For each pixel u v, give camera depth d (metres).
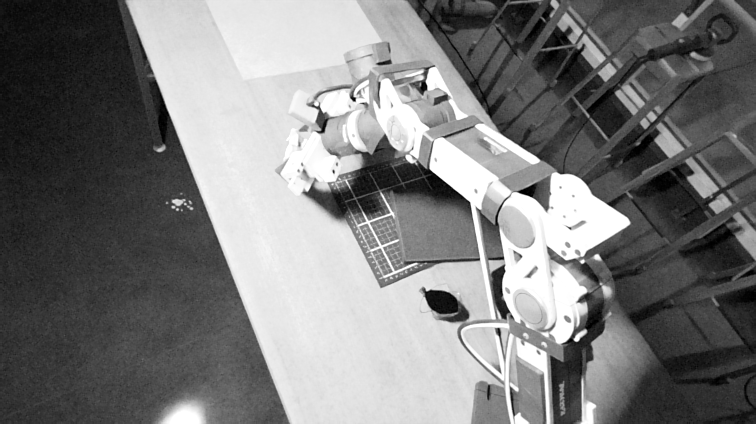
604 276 0.408
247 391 1.555
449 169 0.461
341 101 0.666
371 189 0.810
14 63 1.922
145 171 1.846
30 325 1.474
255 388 1.566
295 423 0.595
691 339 2.201
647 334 2.142
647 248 2.421
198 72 0.834
